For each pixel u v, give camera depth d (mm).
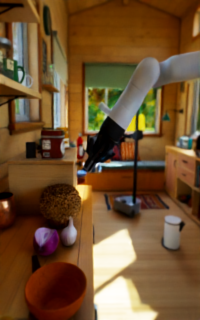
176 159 3381
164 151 4541
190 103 3876
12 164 786
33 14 959
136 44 4235
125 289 1725
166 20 4192
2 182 1048
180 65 608
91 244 631
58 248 609
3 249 601
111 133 654
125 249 2254
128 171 3918
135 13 4158
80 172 3450
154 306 1573
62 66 3151
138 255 2157
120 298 1639
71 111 4372
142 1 4112
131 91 637
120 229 2661
